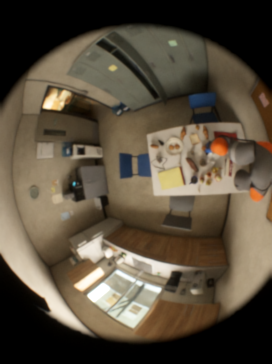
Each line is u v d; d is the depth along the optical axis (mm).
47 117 1049
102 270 1350
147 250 1464
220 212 1288
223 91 420
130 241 1789
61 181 1786
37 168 1186
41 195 1276
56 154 1622
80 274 906
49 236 1245
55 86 487
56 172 1659
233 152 303
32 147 984
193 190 910
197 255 1043
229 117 640
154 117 1658
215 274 605
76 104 2126
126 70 604
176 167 971
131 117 1930
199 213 1527
